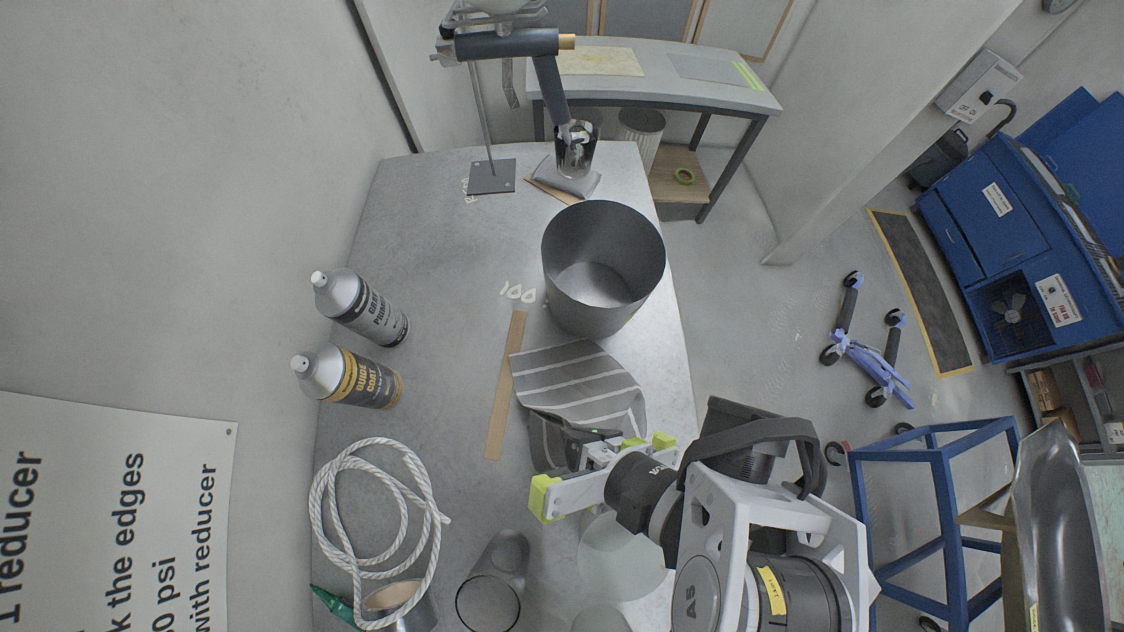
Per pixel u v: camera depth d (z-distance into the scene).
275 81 0.307
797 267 1.548
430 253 0.529
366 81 0.537
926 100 0.540
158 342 0.187
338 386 0.292
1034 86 0.874
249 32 0.243
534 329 0.475
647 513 0.185
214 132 0.233
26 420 0.074
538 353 0.458
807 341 1.379
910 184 1.873
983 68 0.365
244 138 0.277
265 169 0.319
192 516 0.189
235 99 0.251
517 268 0.515
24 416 0.074
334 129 0.459
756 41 1.184
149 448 0.163
